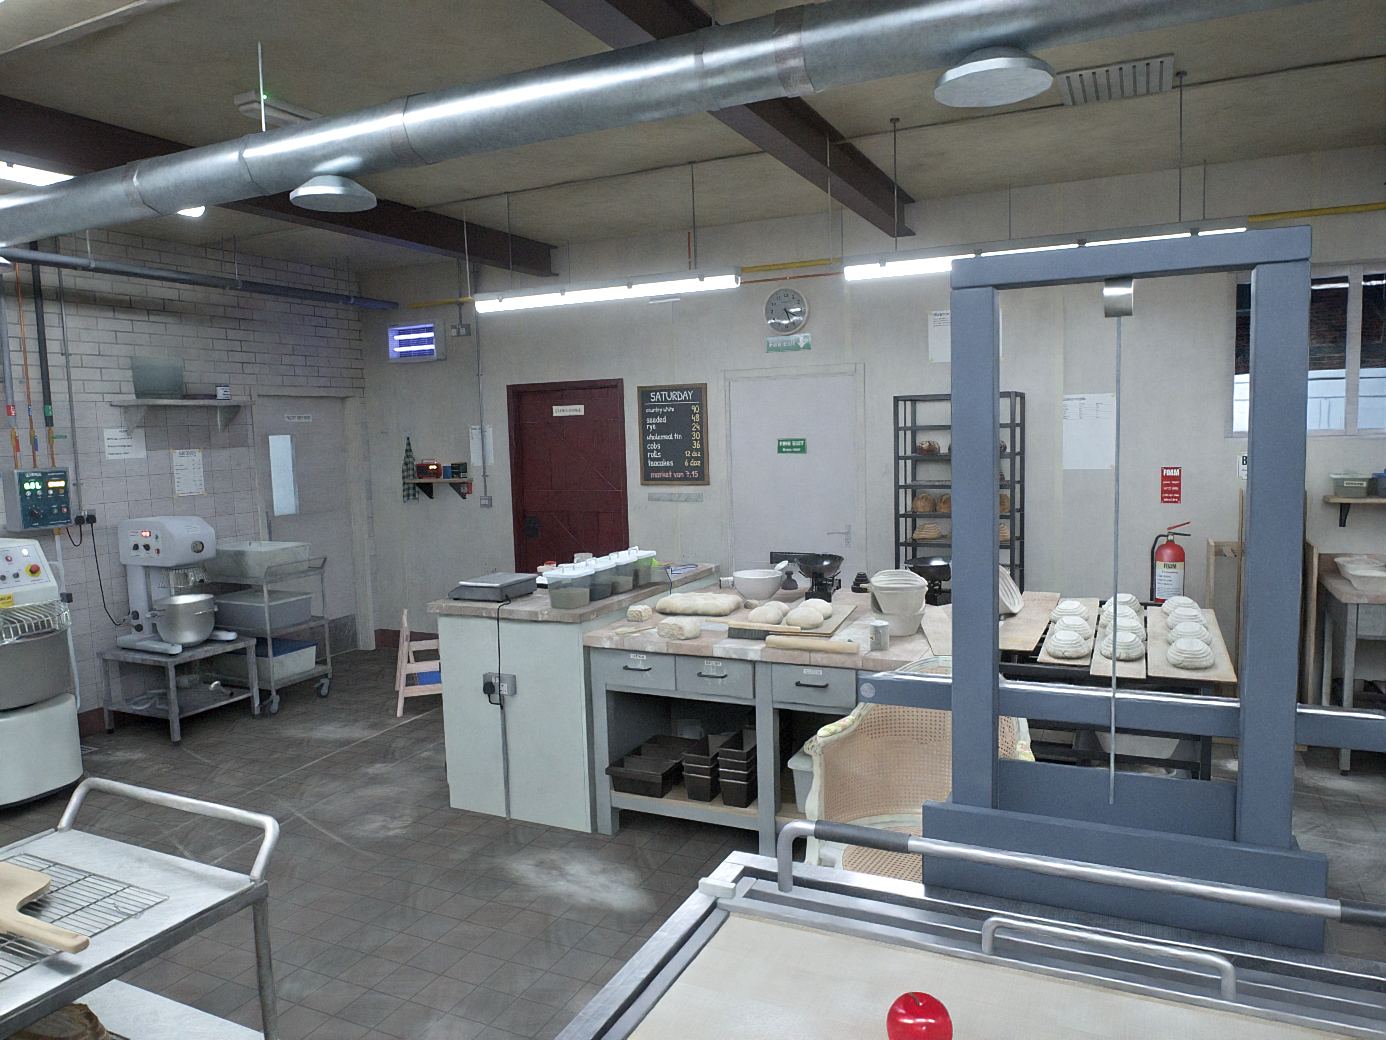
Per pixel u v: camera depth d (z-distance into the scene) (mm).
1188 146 4603
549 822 4174
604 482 6795
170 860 1867
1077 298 5297
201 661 6310
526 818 4227
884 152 4583
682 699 4564
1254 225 4895
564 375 6790
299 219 4723
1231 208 4932
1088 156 4744
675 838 4005
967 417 1580
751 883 1706
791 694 3612
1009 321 5464
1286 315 1371
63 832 2013
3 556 4544
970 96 2189
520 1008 2848
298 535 7163
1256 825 1455
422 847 3986
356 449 7530
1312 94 3870
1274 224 4857
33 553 4667
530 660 4128
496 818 4267
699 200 5458
